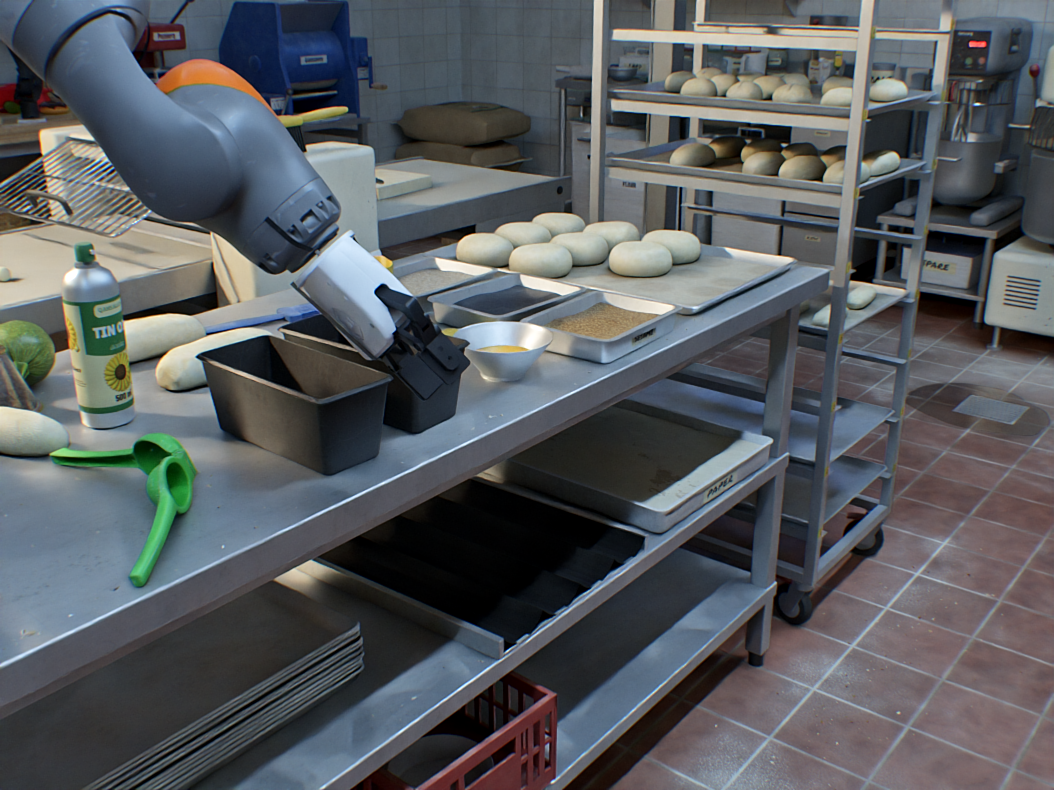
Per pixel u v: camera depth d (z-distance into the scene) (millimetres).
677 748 2143
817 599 2649
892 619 2568
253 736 1375
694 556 2441
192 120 932
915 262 2560
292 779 1333
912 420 3697
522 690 1740
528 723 1661
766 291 1955
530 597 1710
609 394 1565
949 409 3789
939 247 4782
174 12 5117
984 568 2786
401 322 1029
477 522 1916
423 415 1352
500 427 1380
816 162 2338
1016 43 4483
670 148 2722
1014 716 2235
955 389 3969
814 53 5330
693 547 2887
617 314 1744
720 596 2286
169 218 973
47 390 1497
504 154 6174
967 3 4846
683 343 1704
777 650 2451
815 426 2639
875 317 4786
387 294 999
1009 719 2226
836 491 2650
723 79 2473
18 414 1295
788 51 5407
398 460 1284
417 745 1774
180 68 1002
